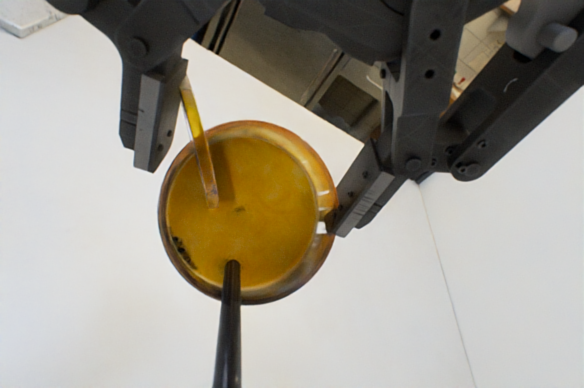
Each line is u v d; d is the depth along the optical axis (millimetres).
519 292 541
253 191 128
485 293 592
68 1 75
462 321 608
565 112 611
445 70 76
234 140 126
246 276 125
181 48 97
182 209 117
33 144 377
